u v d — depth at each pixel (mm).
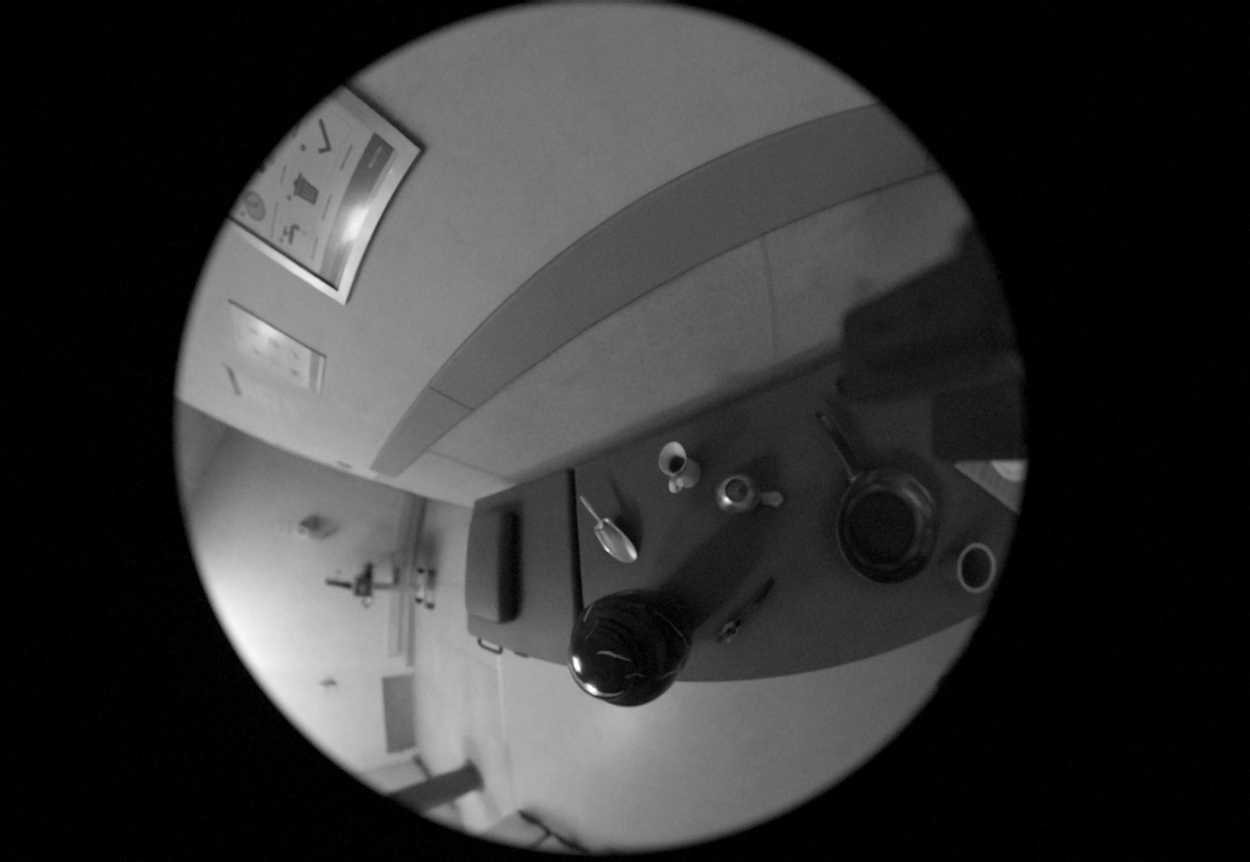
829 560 312
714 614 389
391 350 447
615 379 629
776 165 203
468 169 214
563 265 348
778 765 335
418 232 268
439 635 1709
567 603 580
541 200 271
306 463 1726
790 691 490
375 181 181
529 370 570
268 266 193
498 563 710
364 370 474
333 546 1706
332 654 1163
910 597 191
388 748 947
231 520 859
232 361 291
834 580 291
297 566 1293
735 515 455
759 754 399
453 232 285
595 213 297
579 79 138
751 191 243
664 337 521
